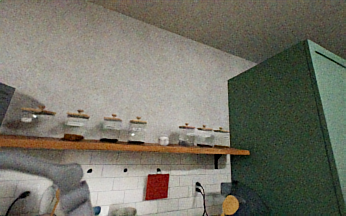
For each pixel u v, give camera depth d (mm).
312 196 562
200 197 867
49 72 713
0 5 696
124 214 633
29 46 705
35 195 586
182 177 850
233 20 930
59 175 333
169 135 888
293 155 647
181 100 980
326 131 551
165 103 927
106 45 859
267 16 880
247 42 1126
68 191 351
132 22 967
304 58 662
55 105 692
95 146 534
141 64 922
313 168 572
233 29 1005
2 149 581
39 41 726
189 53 1104
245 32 1024
